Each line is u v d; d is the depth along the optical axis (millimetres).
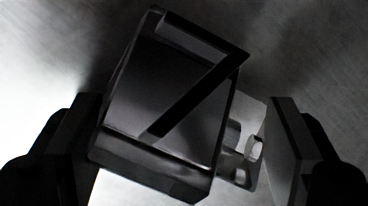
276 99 118
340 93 144
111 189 147
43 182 79
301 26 133
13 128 135
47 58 127
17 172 81
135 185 148
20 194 75
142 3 125
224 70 111
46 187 77
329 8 132
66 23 124
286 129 102
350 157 155
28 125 135
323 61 139
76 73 130
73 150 93
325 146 102
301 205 89
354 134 151
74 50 128
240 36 132
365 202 74
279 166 106
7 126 134
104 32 127
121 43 129
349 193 77
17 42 124
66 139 96
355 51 139
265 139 126
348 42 137
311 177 82
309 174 91
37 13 122
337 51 138
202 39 112
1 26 122
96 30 126
